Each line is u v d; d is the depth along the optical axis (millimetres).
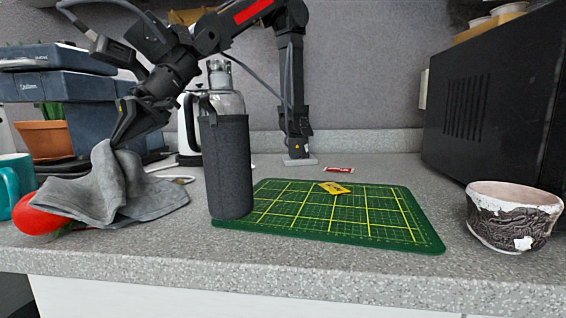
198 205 389
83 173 509
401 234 278
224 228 311
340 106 764
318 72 751
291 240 278
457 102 431
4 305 747
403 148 746
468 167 399
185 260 249
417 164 605
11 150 587
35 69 477
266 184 475
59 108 798
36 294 328
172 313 299
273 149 809
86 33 307
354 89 747
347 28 712
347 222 311
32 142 738
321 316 267
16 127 720
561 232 277
